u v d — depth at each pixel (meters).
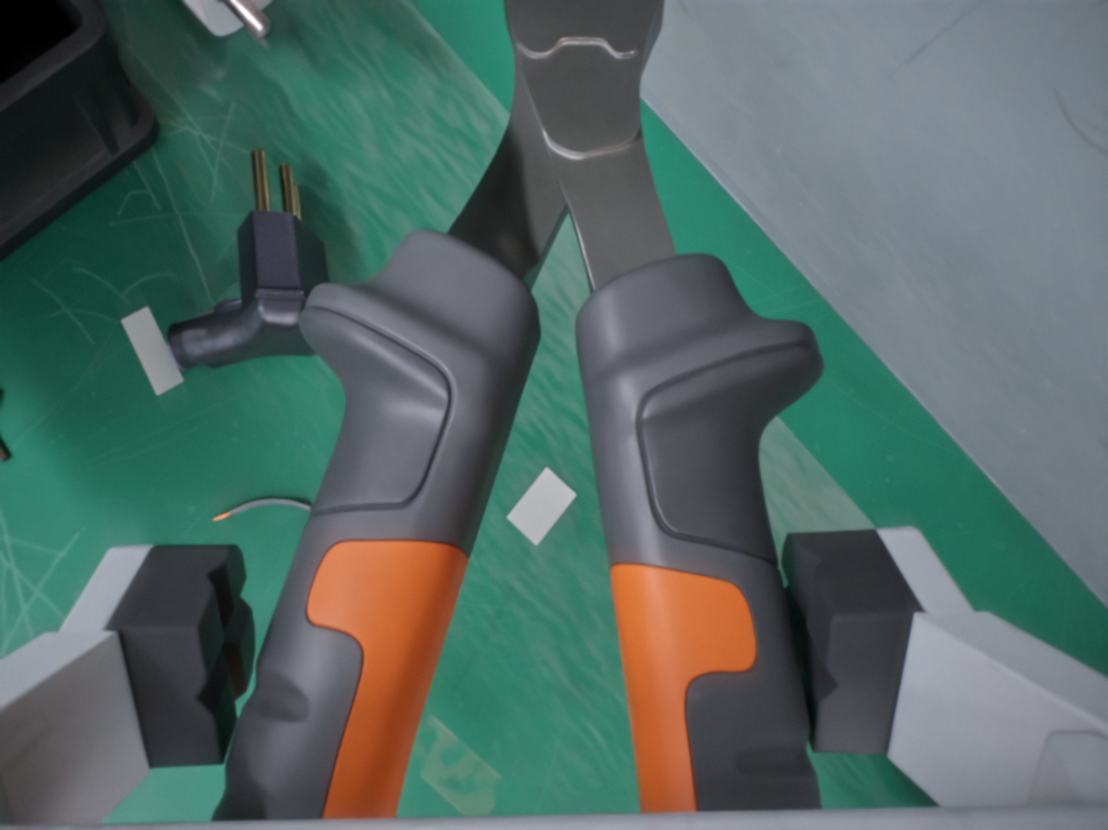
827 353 0.326
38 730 0.091
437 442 0.106
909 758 0.102
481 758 0.287
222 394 0.306
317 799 0.097
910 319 0.332
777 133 0.345
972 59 0.359
